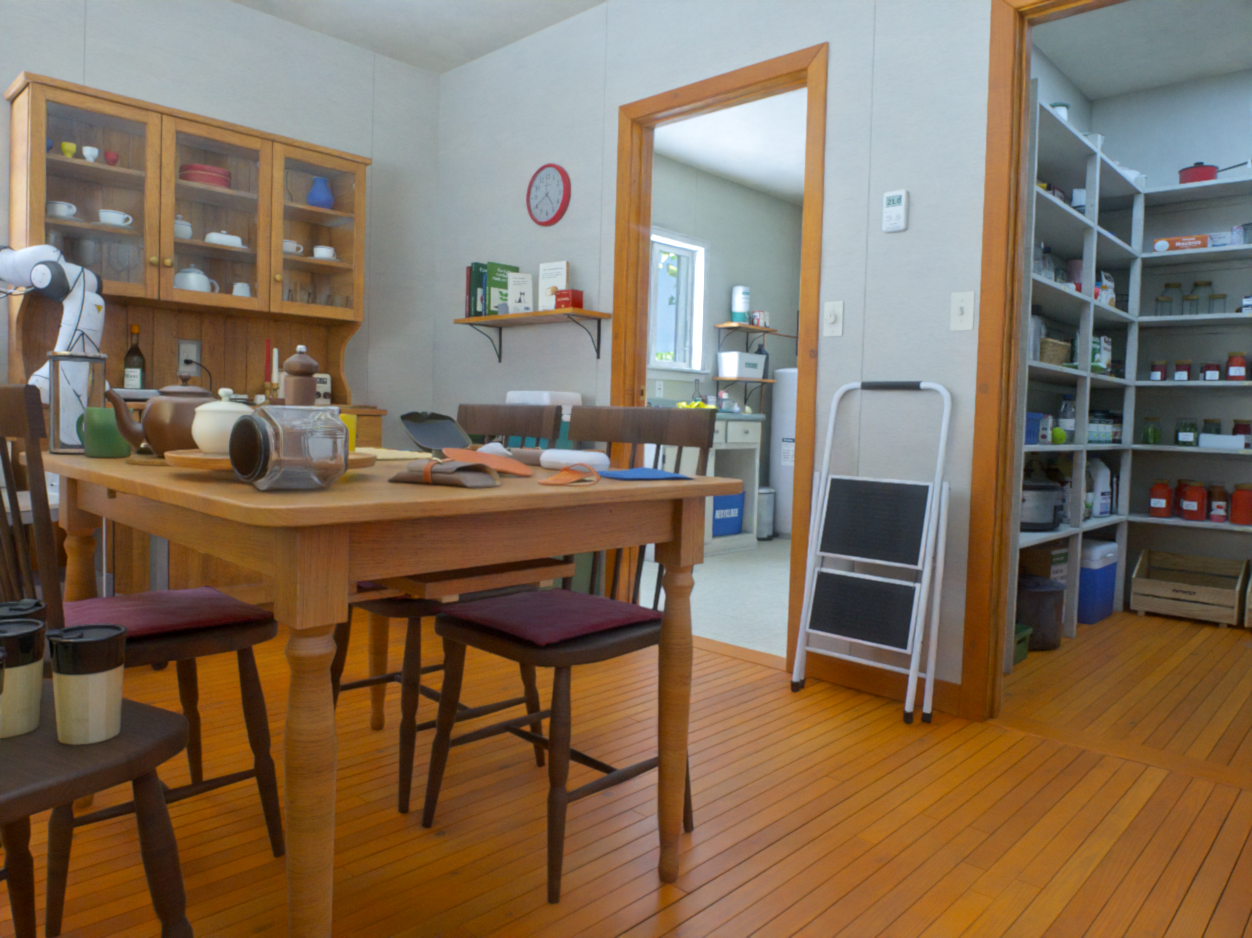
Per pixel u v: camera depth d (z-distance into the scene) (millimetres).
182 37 3440
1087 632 3624
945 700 2553
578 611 1655
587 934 1408
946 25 2533
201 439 1263
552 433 2047
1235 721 2531
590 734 2308
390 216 4177
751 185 6223
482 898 1504
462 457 1416
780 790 1989
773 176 5974
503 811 1841
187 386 1531
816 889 1565
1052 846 1745
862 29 2722
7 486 1341
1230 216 3960
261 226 3411
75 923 1376
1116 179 3759
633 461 1925
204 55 3507
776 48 2946
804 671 2765
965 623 2506
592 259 3585
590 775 2043
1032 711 2589
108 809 1407
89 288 2626
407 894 1508
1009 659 2981
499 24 3743
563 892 1532
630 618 1666
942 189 2551
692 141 5272
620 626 1672
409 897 1498
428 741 2221
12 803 870
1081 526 3502
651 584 4420
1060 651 3301
